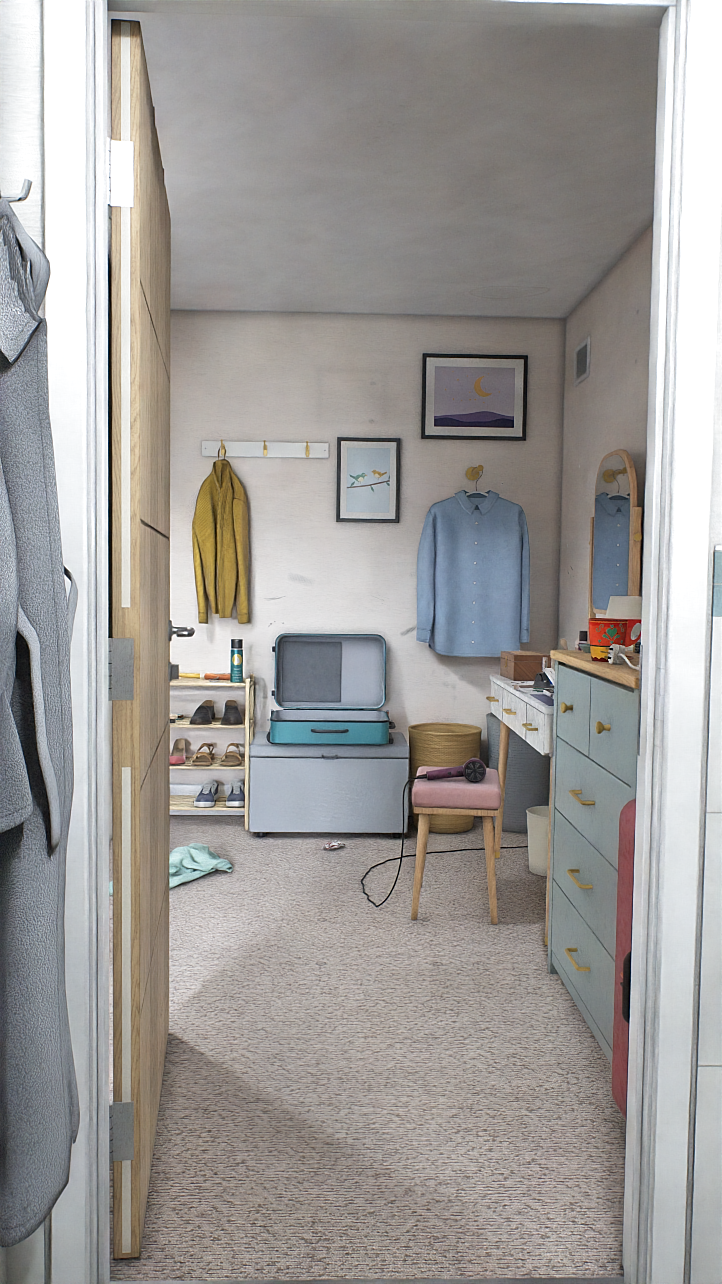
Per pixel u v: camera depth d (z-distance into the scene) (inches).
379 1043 96.09
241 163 117.08
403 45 90.74
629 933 78.60
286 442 183.56
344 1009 103.57
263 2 57.80
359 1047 95.22
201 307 179.95
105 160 57.82
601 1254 66.36
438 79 96.82
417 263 153.28
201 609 180.04
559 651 111.12
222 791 186.97
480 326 183.90
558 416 185.32
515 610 179.86
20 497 46.05
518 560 179.74
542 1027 100.00
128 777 62.94
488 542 179.84
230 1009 103.21
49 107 55.45
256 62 94.07
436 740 173.82
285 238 142.77
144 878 67.07
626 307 146.05
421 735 175.23
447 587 178.95
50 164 55.64
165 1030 92.02
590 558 149.54
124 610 62.31
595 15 59.51
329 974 112.67
